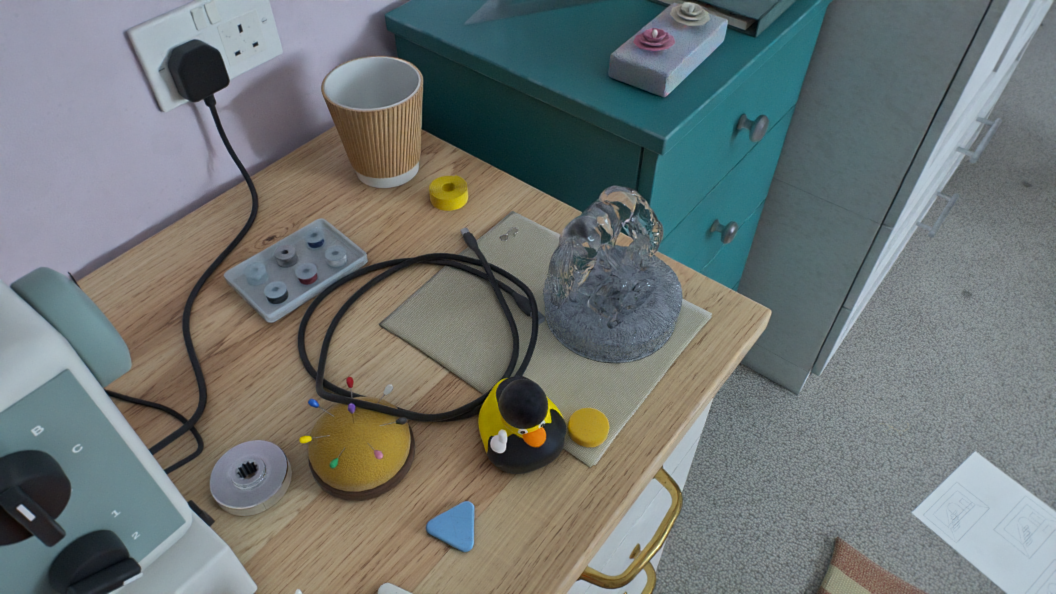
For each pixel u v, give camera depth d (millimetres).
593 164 823
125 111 707
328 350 672
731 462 1437
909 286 1748
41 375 337
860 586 1269
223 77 736
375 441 562
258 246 761
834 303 1338
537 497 578
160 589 453
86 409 363
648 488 755
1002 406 1527
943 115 1027
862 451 1455
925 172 1139
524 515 568
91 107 681
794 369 1503
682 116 746
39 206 686
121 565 406
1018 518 1365
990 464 1438
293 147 892
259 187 823
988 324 1672
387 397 639
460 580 535
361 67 800
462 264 734
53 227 705
